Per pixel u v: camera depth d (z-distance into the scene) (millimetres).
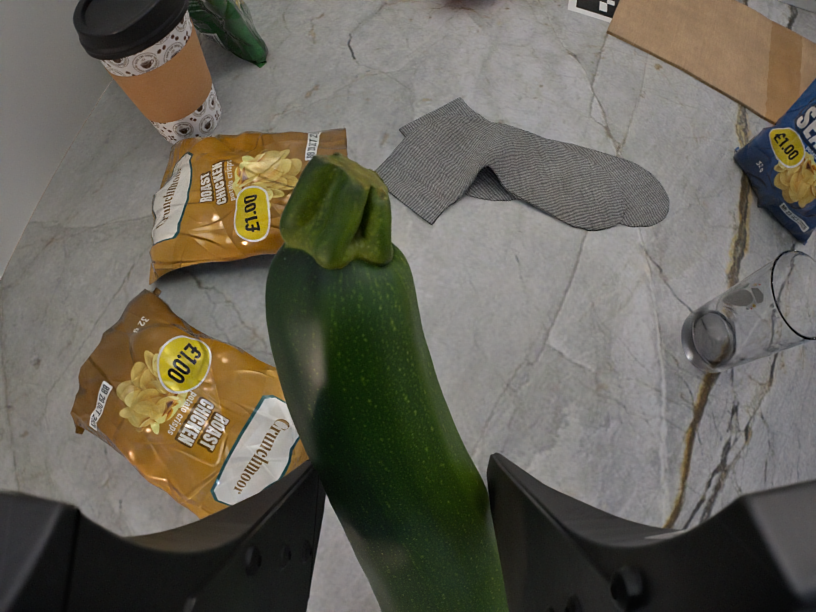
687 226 397
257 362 331
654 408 348
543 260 385
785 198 370
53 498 321
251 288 376
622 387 354
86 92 418
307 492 118
